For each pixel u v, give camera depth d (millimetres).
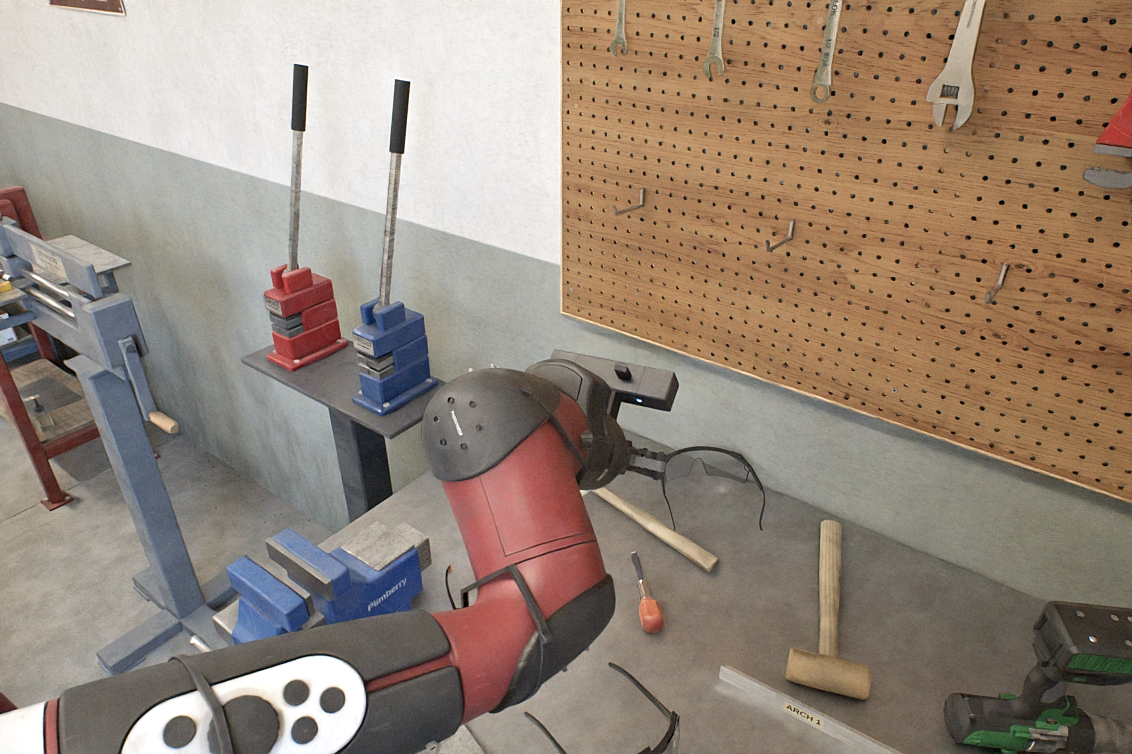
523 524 474
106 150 2418
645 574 1166
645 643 1054
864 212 1033
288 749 365
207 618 2182
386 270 1390
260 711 359
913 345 1067
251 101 1831
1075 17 814
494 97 1372
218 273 2298
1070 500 1047
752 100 1064
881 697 980
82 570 2414
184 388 2841
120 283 2800
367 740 386
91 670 2090
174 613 2183
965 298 999
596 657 1034
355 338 1417
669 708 967
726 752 915
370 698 389
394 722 393
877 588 1141
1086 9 806
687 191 1185
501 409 490
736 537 1236
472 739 893
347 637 409
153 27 1960
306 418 2338
